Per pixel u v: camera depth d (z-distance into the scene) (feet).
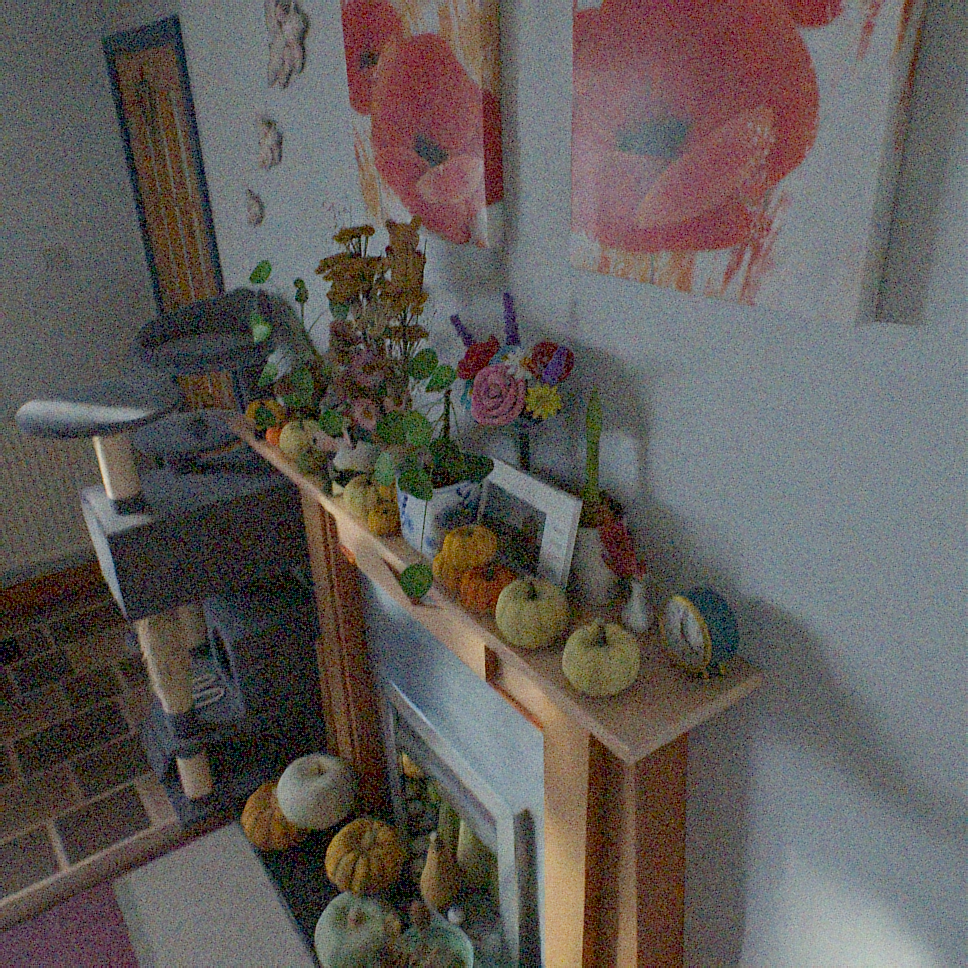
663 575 3.742
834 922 3.437
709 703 3.207
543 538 3.754
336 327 4.568
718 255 2.858
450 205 4.147
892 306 2.520
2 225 9.570
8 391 10.171
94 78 9.610
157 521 6.383
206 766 7.558
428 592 4.077
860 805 3.152
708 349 3.167
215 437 6.979
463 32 3.687
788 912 3.657
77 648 10.148
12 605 10.990
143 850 7.364
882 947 3.254
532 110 3.629
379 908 6.179
